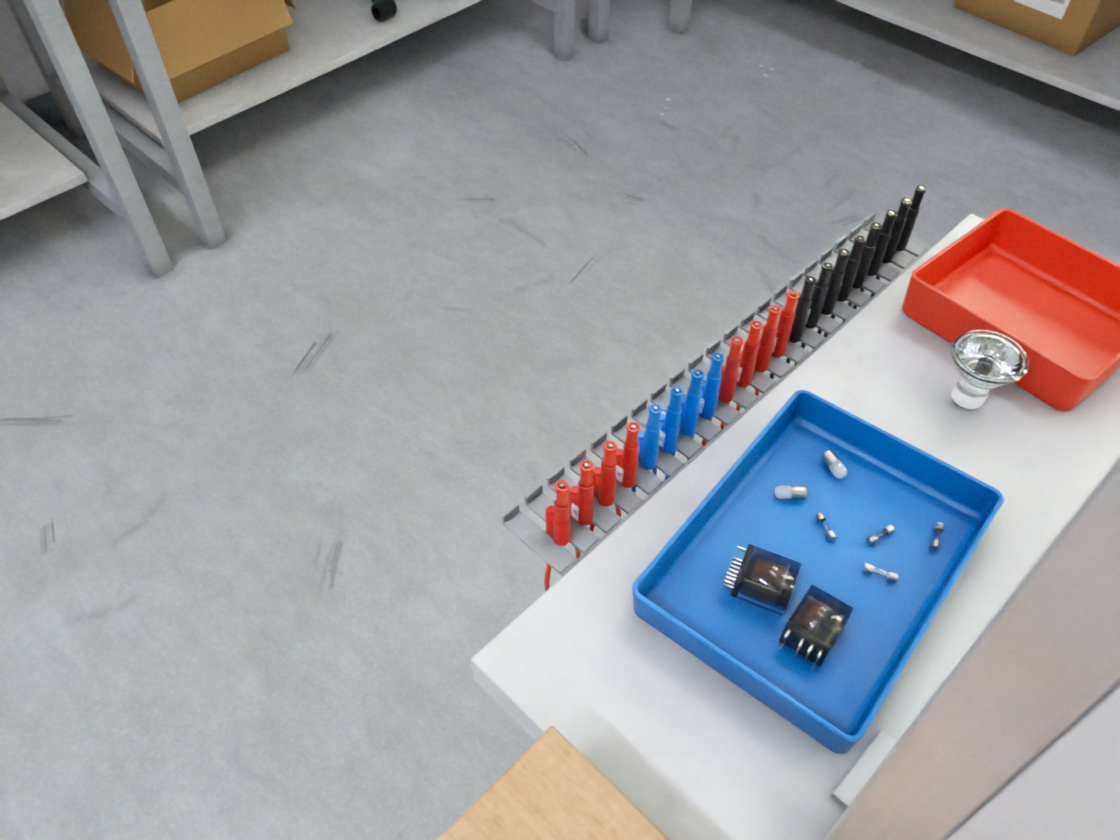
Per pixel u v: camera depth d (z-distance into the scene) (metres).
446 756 1.320
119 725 1.350
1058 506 0.628
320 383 1.772
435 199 2.134
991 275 0.771
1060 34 2.174
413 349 1.830
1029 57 2.177
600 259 2.003
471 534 1.556
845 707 0.535
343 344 1.838
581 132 2.306
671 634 0.555
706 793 0.507
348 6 2.333
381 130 2.308
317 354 1.820
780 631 0.565
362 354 1.821
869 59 2.520
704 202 2.129
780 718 0.534
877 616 0.572
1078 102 2.382
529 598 1.479
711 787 0.509
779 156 2.242
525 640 0.564
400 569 1.513
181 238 2.041
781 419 0.647
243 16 2.032
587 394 1.756
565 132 2.305
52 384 1.768
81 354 1.818
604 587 0.587
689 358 1.816
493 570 1.512
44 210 2.099
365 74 2.471
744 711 0.536
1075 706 0.243
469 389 1.763
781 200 2.133
